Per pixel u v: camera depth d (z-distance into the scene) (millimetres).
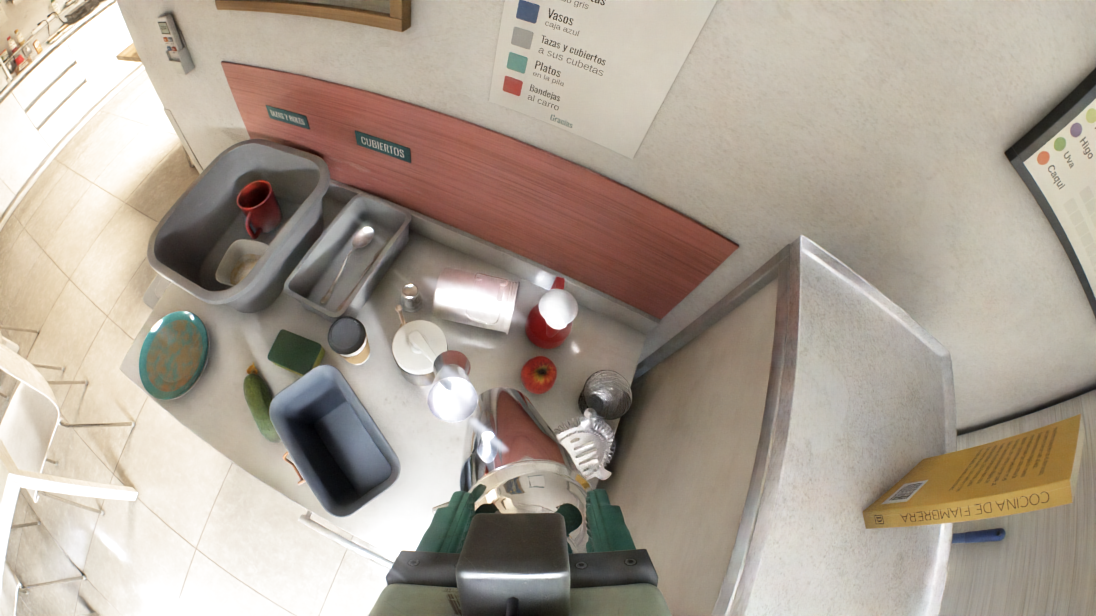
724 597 278
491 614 98
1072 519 266
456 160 604
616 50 365
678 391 631
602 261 703
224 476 1263
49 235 1298
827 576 285
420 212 766
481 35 397
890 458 350
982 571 426
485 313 698
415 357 628
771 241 516
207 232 668
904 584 295
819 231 461
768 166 419
